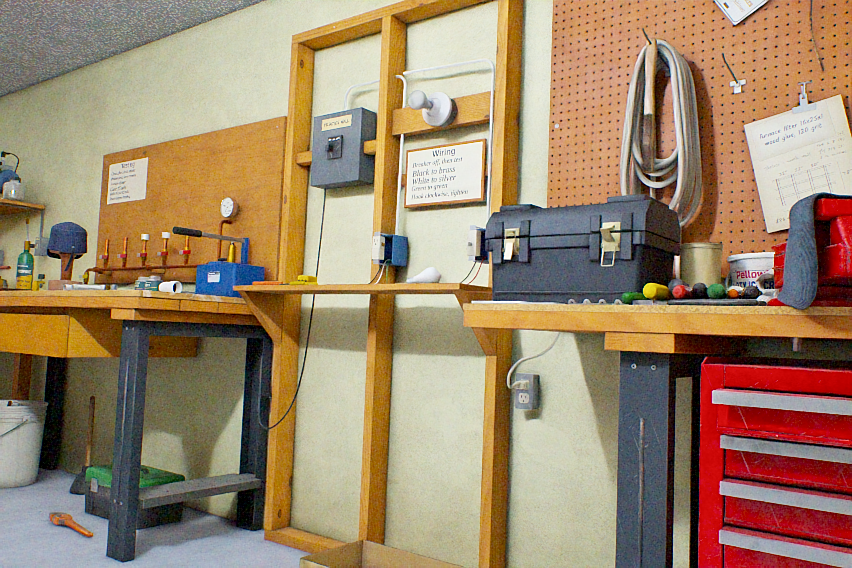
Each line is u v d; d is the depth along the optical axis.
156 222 3.393
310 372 2.735
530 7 2.281
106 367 3.590
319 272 2.749
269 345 2.850
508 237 1.744
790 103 1.780
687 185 1.832
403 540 2.411
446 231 2.407
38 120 4.245
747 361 1.515
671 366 1.421
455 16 2.457
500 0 2.236
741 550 1.212
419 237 2.474
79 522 2.803
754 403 1.146
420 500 2.383
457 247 2.375
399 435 2.457
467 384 2.309
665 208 1.637
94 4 3.178
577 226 1.633
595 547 2.013
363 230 2.631
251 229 2.976
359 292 2.359
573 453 2.074
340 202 2.712
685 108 1.832
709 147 1.889
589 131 2.098
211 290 2.805
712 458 1.247
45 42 3.638
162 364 3.309
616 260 1.580
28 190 4.250
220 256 2.964
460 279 2.358
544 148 2.211
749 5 1.846
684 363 1.493
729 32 1.882
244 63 3.126
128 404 2.406
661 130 1.970
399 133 2.486
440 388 2.371
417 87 2.532
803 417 1.128
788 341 1.763
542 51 2.242
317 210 2.783
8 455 3.314
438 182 2.405
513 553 2.163
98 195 3.768
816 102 1.728
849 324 1.202
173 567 2.330
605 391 2.032
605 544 1.997
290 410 2.737
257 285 2.501
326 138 2.656
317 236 2.771
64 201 3.980
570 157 2.128
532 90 2.252
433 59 2.499
